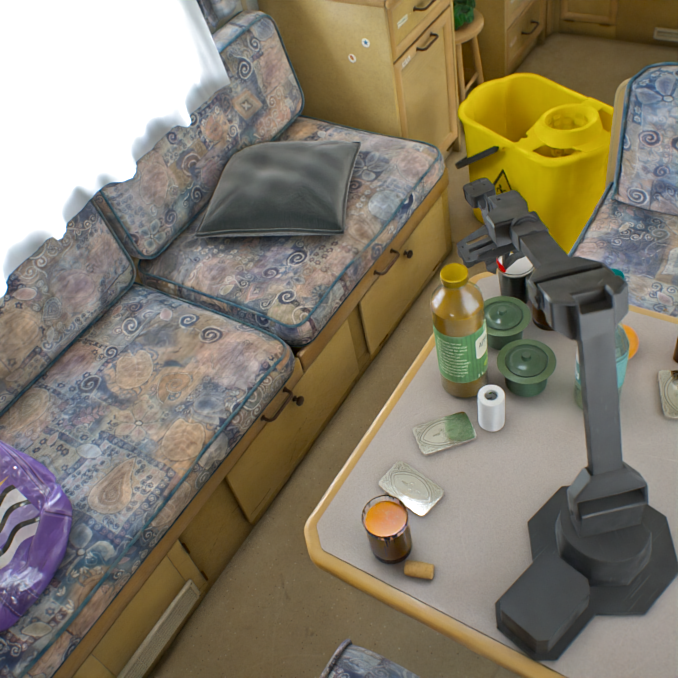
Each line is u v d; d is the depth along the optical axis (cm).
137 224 203.9
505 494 123.7
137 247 206.3
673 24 318.8
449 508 123.7
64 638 149.5
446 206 250.5
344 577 119.6
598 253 192.2
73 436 176.3
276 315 194.6
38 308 184.6
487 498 123.8
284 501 210.8
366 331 225.2
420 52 253.1
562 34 346.9
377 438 134.9
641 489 105.1
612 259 190.0
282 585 194.8
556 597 106.1
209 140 217.5
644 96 178.0
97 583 154.7
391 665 137.0
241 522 200.3
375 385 232.2
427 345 147.4
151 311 200.2
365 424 223.3
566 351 140.7
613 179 211.4
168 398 181.0
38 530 151.6
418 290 252.2
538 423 131.5
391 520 115.0
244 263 207.4
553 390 135.5
